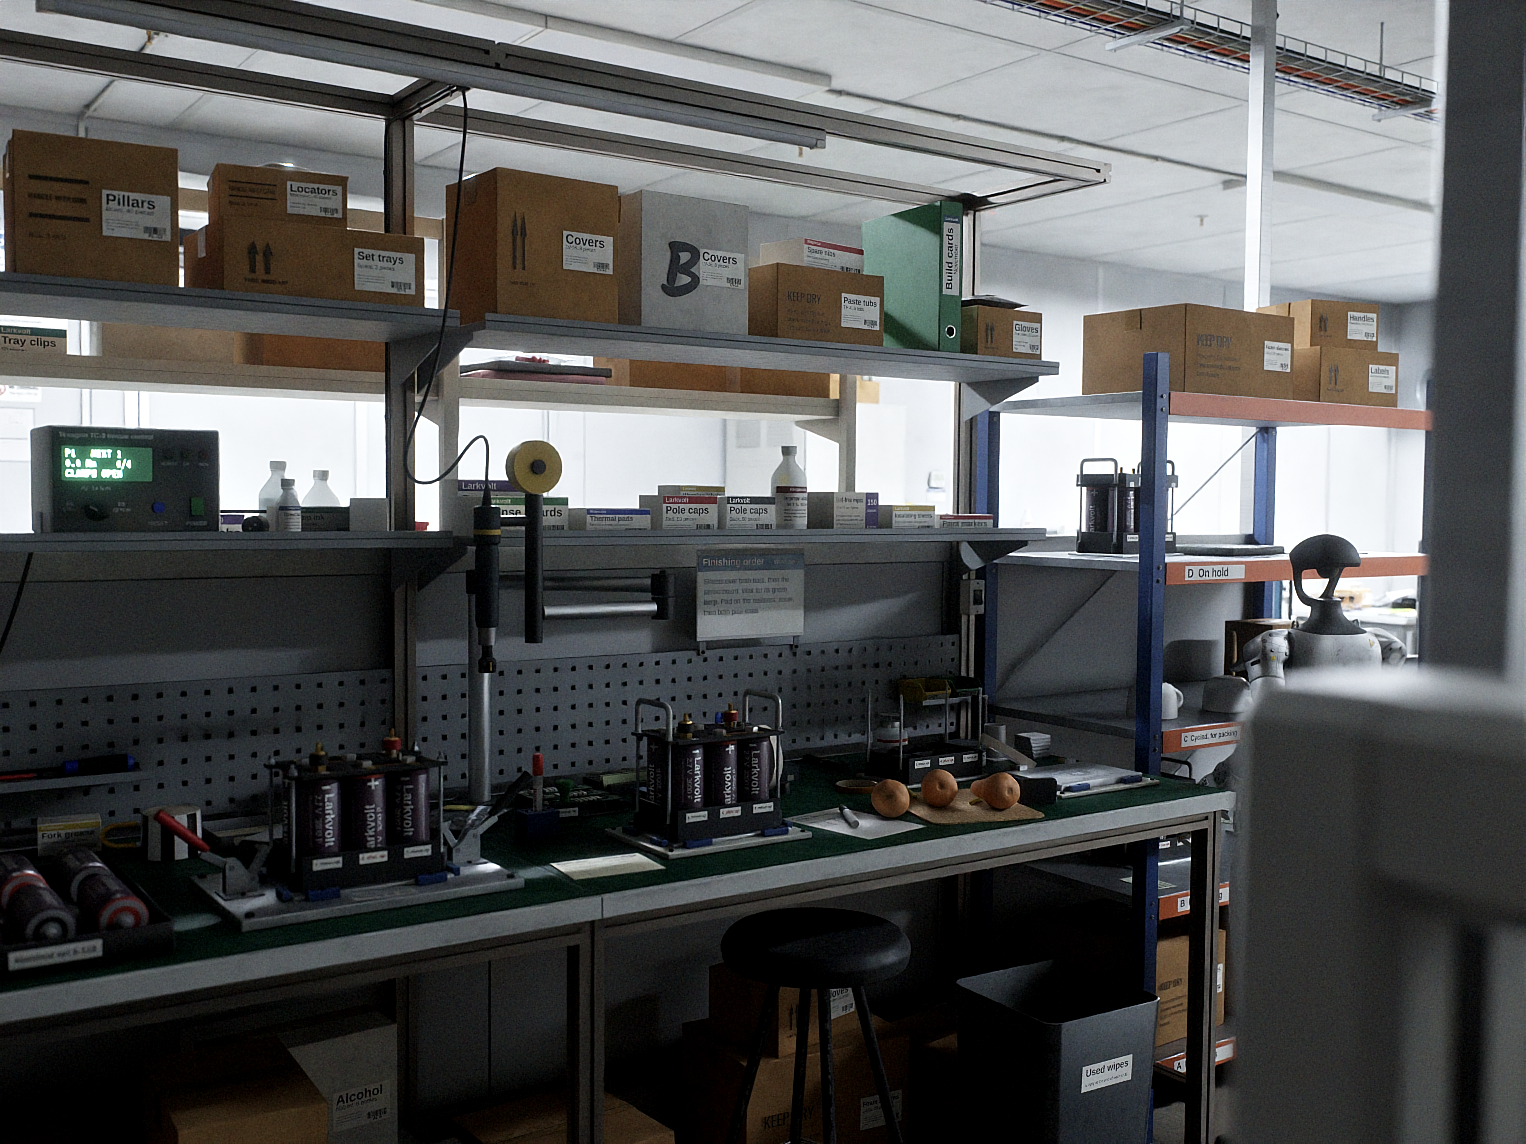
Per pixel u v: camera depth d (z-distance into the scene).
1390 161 6.967
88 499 2.168
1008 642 3.650
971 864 2.553
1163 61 5.421
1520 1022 0.576
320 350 2.763
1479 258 0.783
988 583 3.535
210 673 2.560
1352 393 3.580
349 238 2.338
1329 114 6.137
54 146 2.105
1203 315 3.254
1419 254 9.541
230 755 2.585
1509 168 0.769
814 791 2.867
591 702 2.937
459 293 2.590
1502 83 0.771
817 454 7.726
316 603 2.660
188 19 2.069
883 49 5.305
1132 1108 2.862
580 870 2.235
